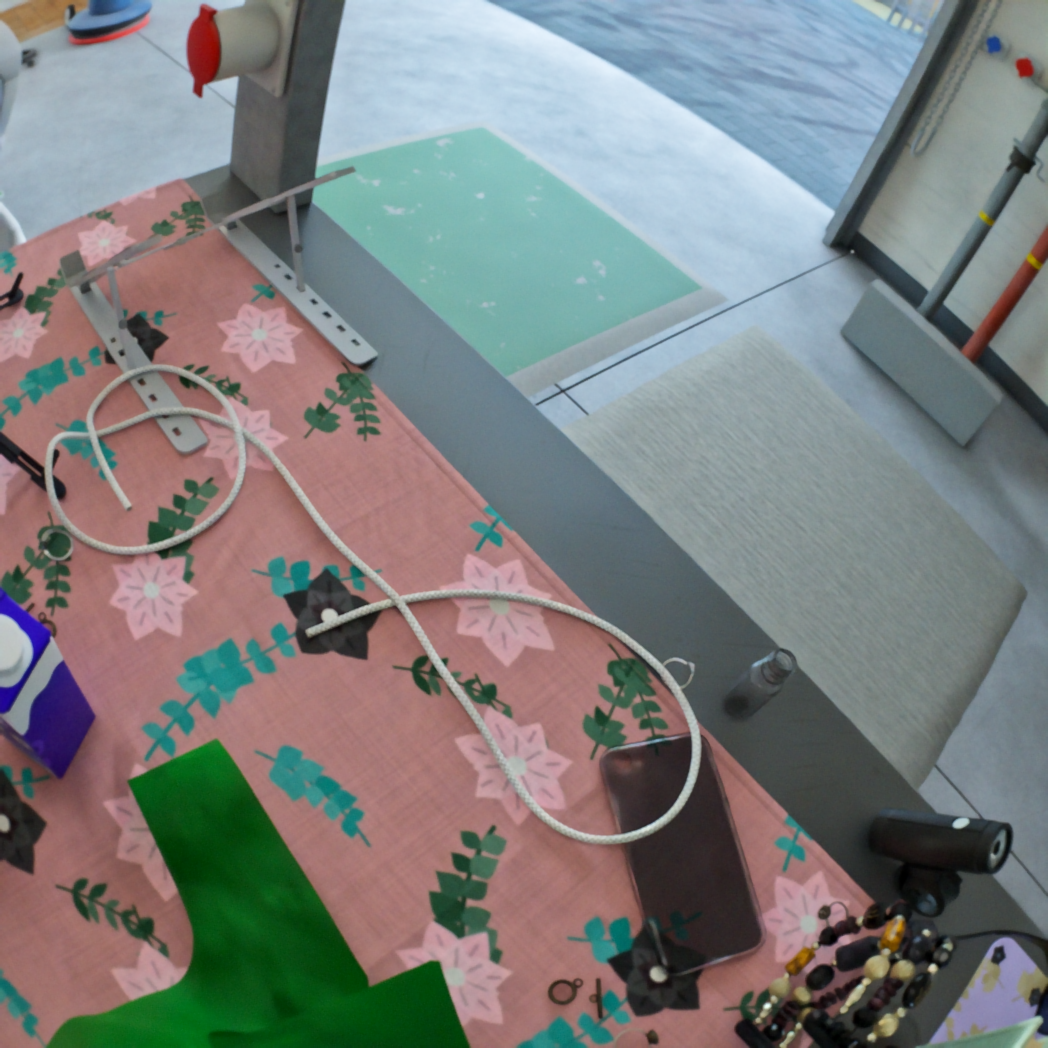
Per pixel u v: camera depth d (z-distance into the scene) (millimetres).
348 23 2832
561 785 430
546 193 2227
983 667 1629
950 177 2165
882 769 484
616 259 2106
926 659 1586
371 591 469
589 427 1719
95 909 317
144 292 561
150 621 419
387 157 2161
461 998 346
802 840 441
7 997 262
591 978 367
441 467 534
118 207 615
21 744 317
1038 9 1529
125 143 1995
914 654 1586
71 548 425
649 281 2084
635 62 3199
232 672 417
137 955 310
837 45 4888
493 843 401
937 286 2270
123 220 606
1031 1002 388
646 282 2078
